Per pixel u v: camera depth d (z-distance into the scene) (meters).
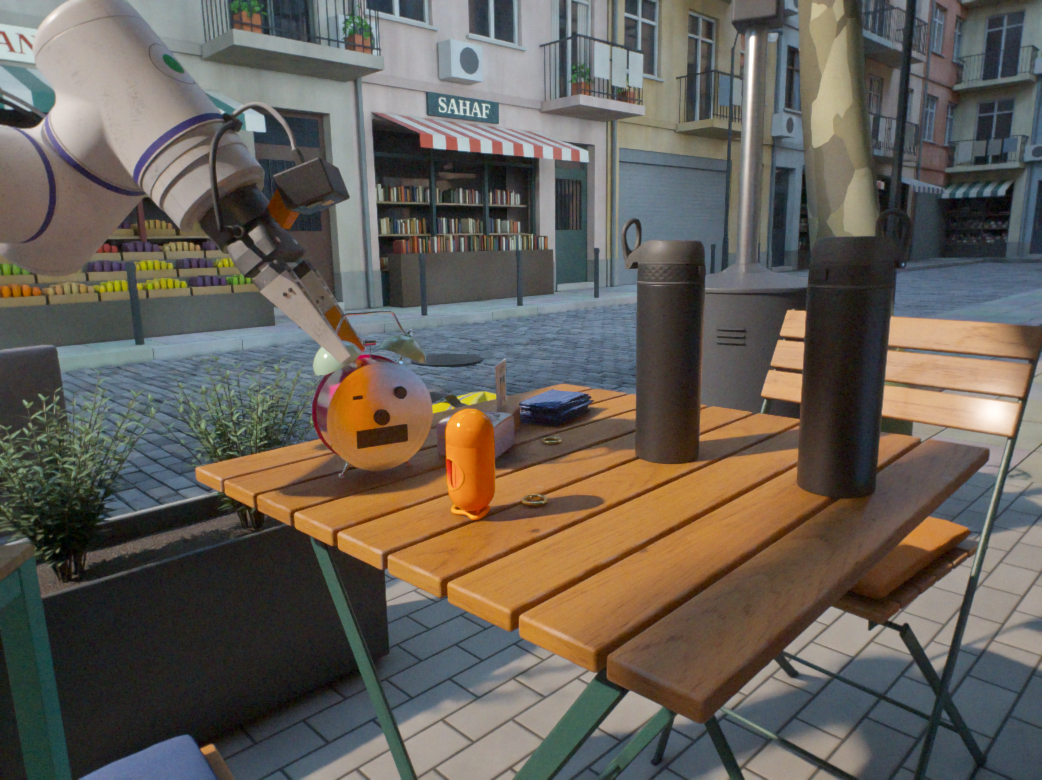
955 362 1.182
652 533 0.575
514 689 1.583
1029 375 1.105
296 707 1.536
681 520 0.601
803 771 1.324
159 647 1.320
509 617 0.460
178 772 0.652
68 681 1.222
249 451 1.452
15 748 1.181
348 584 1.587
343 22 9.585
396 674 1.647
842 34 4.499
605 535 0.573
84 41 0.611
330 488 0.698
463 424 0.583
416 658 1.709
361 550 0.569
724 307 1.954
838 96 4.568
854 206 4.627
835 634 1.776
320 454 0.815
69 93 0.630
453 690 1.584
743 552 0.537
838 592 0.491
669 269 0.712
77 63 0.614
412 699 1.555
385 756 1.384
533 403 0.930
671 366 0.730
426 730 1.455
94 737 1.264
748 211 2.064
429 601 1.979
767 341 1.942
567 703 1.531
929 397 1.193
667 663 0.398
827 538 0.558
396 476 0.730
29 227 0.635
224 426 1.502
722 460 0.761
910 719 1.459
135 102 0.619
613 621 0.443
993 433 1.114
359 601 1.613
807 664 1.459
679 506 0.632
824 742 1.398
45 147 0.639
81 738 1.249
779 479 0.697
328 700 1.558
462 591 0.489
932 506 0.640
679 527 0.597
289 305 0.651
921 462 0.740
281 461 0.789
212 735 1.415
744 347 1.954
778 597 0.468
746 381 1.971
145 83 0.622
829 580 0.490
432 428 0.927
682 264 0.710
